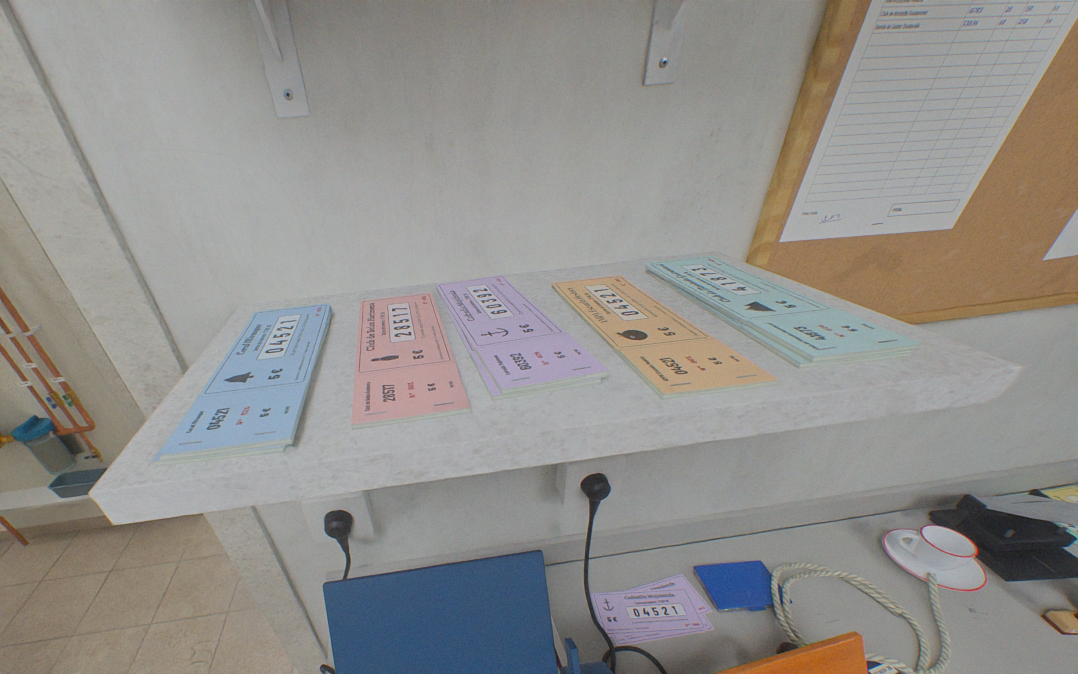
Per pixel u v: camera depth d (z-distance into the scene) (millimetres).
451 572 385
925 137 426
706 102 395
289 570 698
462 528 691
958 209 473
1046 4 375
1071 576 651
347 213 411
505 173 408
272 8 322
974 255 509
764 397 242
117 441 1889
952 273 520
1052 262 528
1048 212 489
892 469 741
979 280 530
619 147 407
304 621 765
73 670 1562
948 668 576
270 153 376
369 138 379
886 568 700
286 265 431
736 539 768
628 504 708
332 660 646
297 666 849
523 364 277
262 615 1686
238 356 322
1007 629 610
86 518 2106
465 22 343
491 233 437
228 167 378
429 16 338
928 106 410
